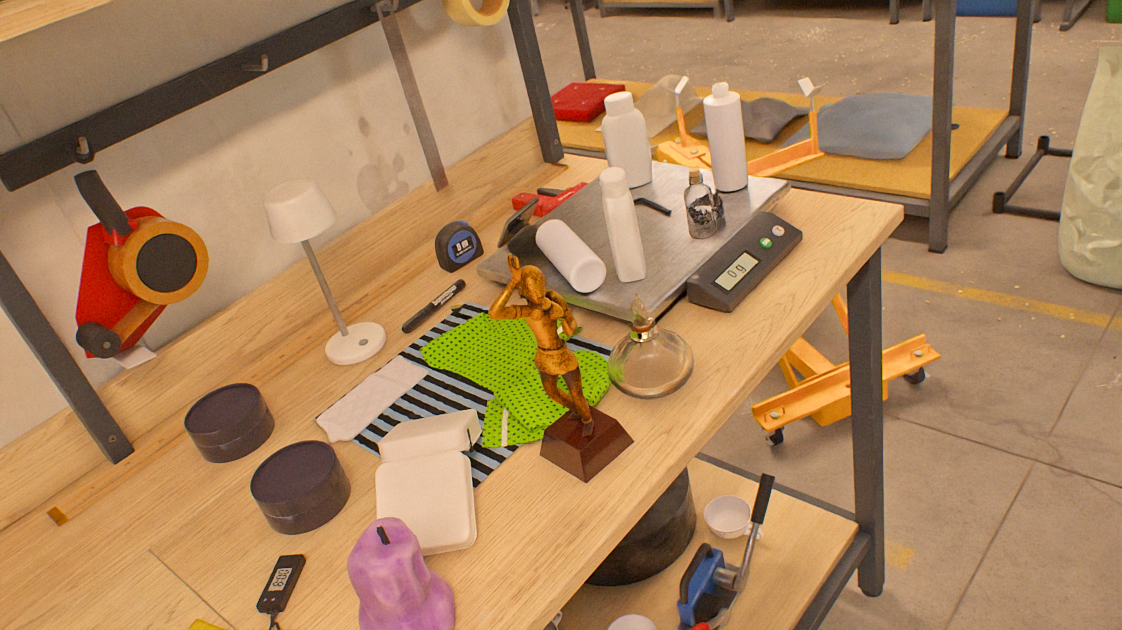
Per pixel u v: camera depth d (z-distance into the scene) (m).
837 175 2.813
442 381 1.143
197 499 1.055
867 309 1.339
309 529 0.963
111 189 1.123
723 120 1.242
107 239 1.055
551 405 1.038
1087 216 2.234
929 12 4.214
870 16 4.480
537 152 1.644
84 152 0.991
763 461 2.097
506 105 1.605
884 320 2.436
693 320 1.134
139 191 1.150
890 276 2.600
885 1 4.618
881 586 1.728
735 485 1.777
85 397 1.096
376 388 1.152
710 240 1.205
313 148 1.327
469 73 1.521
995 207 2.743
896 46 4.070
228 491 1.055
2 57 1.001
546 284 1.205
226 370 1.266
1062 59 3.563
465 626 0.814
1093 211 2.216
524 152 1.618
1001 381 2.143
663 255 1.200
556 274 1.221
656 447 0.954
